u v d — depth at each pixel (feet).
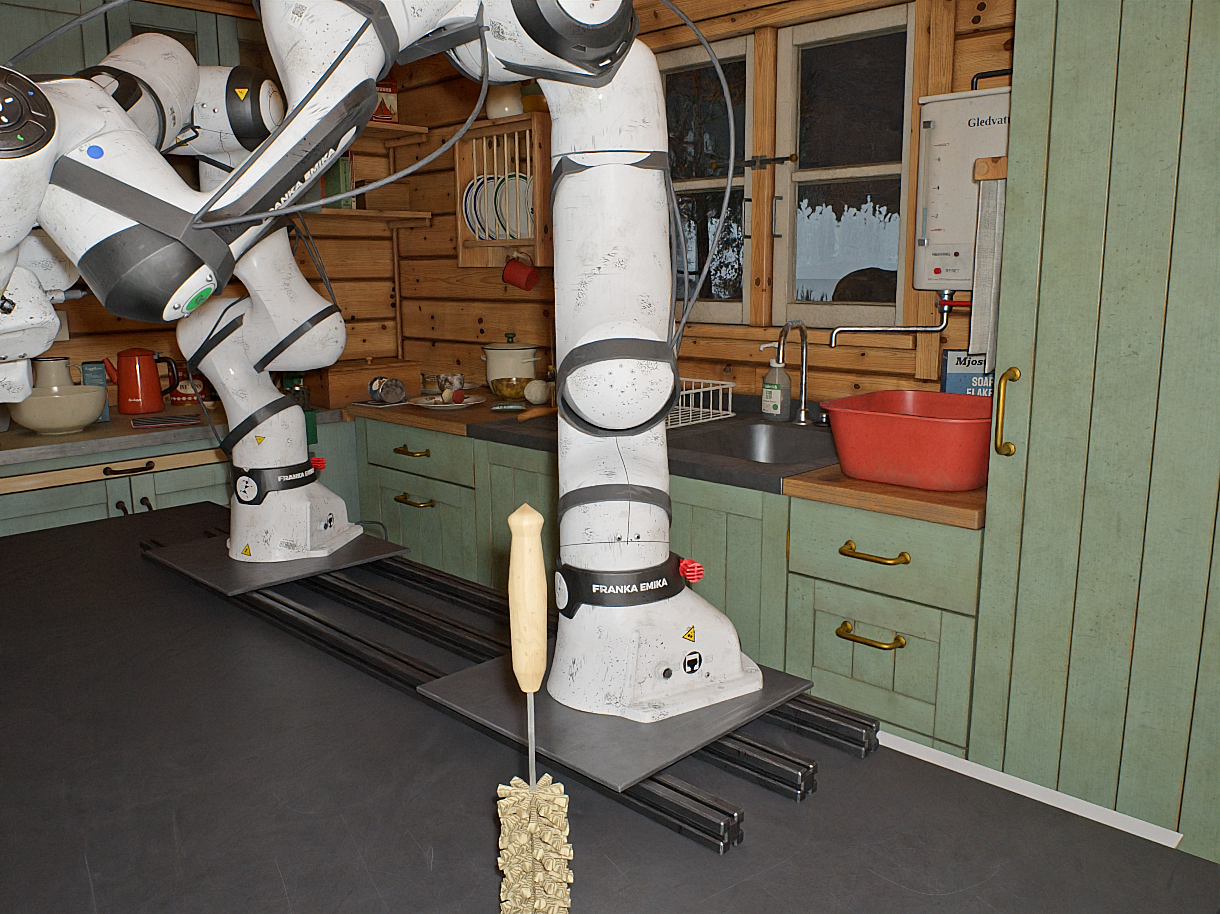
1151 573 4.333
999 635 4.864
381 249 11.228
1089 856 2.537
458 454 7.842
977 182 5.823
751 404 8.046
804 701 3.263
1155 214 4.119
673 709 3.114
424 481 8.237
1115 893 2.382
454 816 2.763
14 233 2.028
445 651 3.969
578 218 2.907
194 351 4.702
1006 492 4.738
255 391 4.767
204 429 8.038
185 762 3.070
